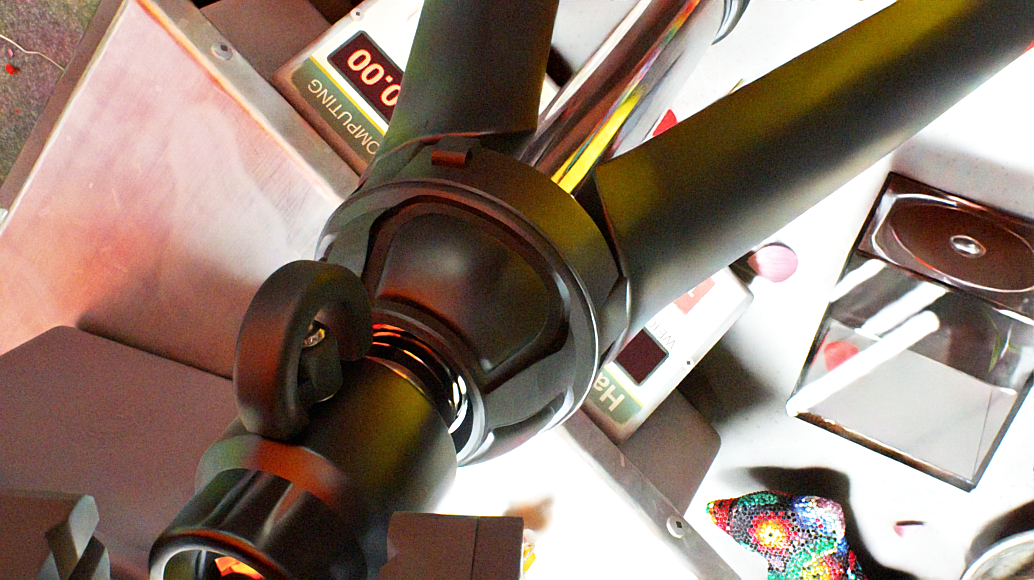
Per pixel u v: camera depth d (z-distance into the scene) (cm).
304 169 45.2
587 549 47.7
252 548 11.9
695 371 56.7
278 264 48.0
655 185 17.6
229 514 12.2
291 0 52.4
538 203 15.9
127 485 45.1
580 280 15.8
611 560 47.4
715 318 50.4
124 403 49.7
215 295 50.5
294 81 47.5
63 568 12.7
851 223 49.9
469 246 15.2
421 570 12.0
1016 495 52.3
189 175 47.9
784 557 54.8
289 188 45.8
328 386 13.2
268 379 12.2
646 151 17.8
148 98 46.9
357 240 15.6
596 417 48.1
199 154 47.1
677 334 49.8
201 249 49.6
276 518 12.3
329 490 12.7
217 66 45.1
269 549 12.0
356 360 14.0
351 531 12.8
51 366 52.1
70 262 53.8
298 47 51.0
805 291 52.3
